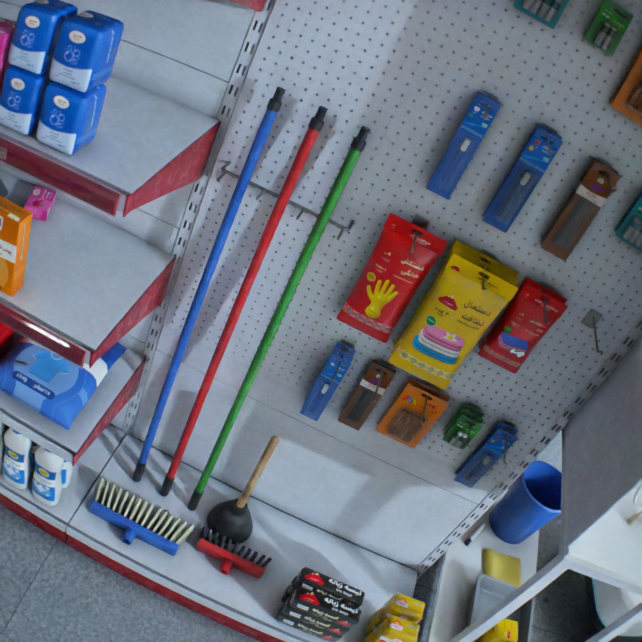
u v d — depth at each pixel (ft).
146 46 4.363
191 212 5.031
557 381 5.010
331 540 6.652
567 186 4.167
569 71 3.744
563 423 5.224
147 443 5.964
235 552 6.148
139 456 6.527
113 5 4.227
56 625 5.285
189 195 4.961
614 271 4.393
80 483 6.026
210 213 4.983
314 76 4.207
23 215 4.002
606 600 6.595
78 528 5.673
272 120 4.276
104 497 5.869
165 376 6.068
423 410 5.118
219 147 4.675
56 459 5.316
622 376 4.625
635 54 3.537
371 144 4.376
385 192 4.542
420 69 4.007
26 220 4.012
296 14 3.994
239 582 5.922
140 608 5.791
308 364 5.536
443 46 3.884
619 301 4.504
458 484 5.889
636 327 4.722
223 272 5.248
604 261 4.376
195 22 4.188
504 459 5.043
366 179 4.525
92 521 5.788
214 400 6.070
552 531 8.485
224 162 4.719
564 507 4.765
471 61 3.891
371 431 5.791
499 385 5.170
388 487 6.127
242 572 6.014
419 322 4.735
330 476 6.236
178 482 6.487
